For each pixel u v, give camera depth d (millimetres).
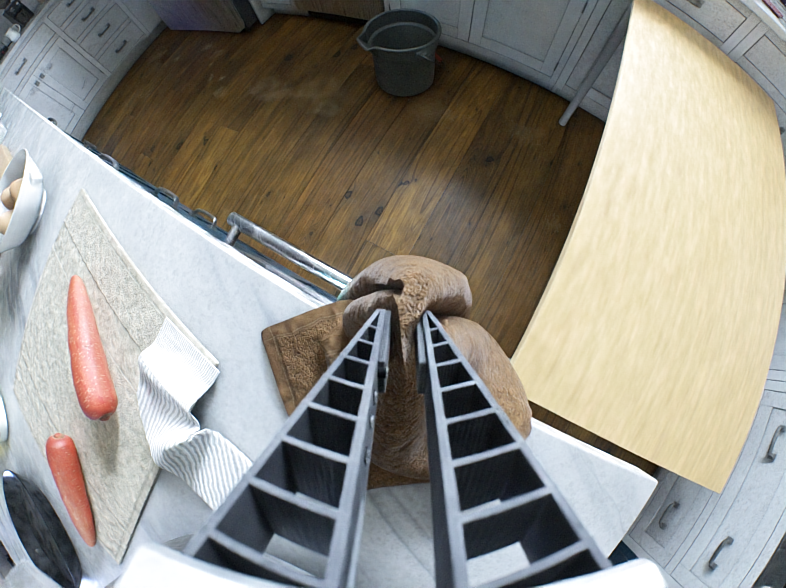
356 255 1163
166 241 228
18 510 194
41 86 908
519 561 174
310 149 1237
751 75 424
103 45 1160
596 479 178
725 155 390
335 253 1170
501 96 1206
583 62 886
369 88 1258
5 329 248
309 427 54
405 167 1192
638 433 354
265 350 209
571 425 1021
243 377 208
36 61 773
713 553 426
